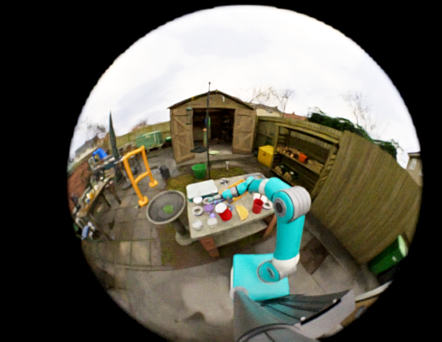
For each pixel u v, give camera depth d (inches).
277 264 9.88
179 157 116.44
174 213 32.16
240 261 17.20
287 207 8.44
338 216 46.22
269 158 126.07
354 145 31.36
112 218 31.47
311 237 52.21
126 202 51.15
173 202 36.66
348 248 35.02
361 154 28.63
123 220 37.12
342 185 43.13
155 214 28.78
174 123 89.94
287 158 128.96
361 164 29.83
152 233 41.29
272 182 11.79
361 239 27.43
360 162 30.21
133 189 66.80
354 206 35.75
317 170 69.77
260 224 45.17
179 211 32.34
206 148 53.80
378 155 18.56
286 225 9.05
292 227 8.78
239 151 165.59
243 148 163.15
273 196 10.65
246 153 168.71
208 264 36.93
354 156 33.03
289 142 117.18
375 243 16.29
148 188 73.44
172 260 33.15
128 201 52.97
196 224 22.76
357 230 31.77
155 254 31.73
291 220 8.48
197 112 201.17
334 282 21.97
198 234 22.02
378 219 18.87
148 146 165.81
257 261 17.39
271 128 141.26
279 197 9.40
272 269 10.80
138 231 37.64
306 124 89.54
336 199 47.67
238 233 40.30
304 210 8.59
